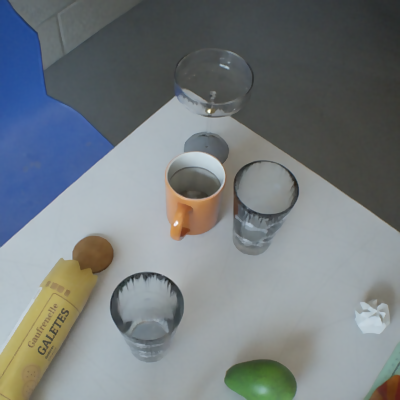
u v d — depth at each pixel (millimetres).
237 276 747
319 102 1831
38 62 1135
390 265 748
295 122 1792
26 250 773
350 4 2076
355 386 674
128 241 775
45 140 1205
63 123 1212
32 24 1725
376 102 1831
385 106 1822
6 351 647
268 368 632
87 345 709
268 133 1772
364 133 1768
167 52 1952
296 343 702
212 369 690
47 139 1205
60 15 1796
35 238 782
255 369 636
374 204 1642
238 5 2070
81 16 1880
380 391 645
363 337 703
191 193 800
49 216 797
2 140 1197
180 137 856
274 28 2006
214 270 752
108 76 1904
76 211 800
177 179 764
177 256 763
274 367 632
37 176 1172
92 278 707
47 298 673
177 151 844
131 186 817
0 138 1195
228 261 758
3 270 760
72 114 1214
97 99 1855
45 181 1165
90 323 722
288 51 1947
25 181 1169
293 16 2038
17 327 663
